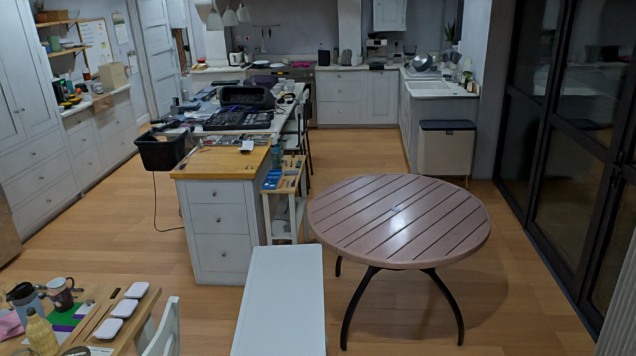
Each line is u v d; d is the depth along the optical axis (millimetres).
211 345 2558
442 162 4230
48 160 3954
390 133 6063
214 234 2896
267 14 6277
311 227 2361
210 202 2793
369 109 6137
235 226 2854
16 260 3445
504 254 3304
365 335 2592
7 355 1561
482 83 4141
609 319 2031
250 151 2998
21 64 3627
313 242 3558
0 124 3415
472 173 4538
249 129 3439
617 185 2314
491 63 4054
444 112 4339
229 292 3005
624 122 2231
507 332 2568
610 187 2381
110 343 1607
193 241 2935
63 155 4159
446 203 2554
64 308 1764
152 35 6906
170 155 3197
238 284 3062
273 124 3551
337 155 5351
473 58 4467
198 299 2946
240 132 3395
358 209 2525
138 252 3504
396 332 2605
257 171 2724
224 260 2980
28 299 1525
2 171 3428
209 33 6116
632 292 1844
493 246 3410
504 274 3079
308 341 1574
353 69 5919
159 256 3441
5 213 3328
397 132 6093
